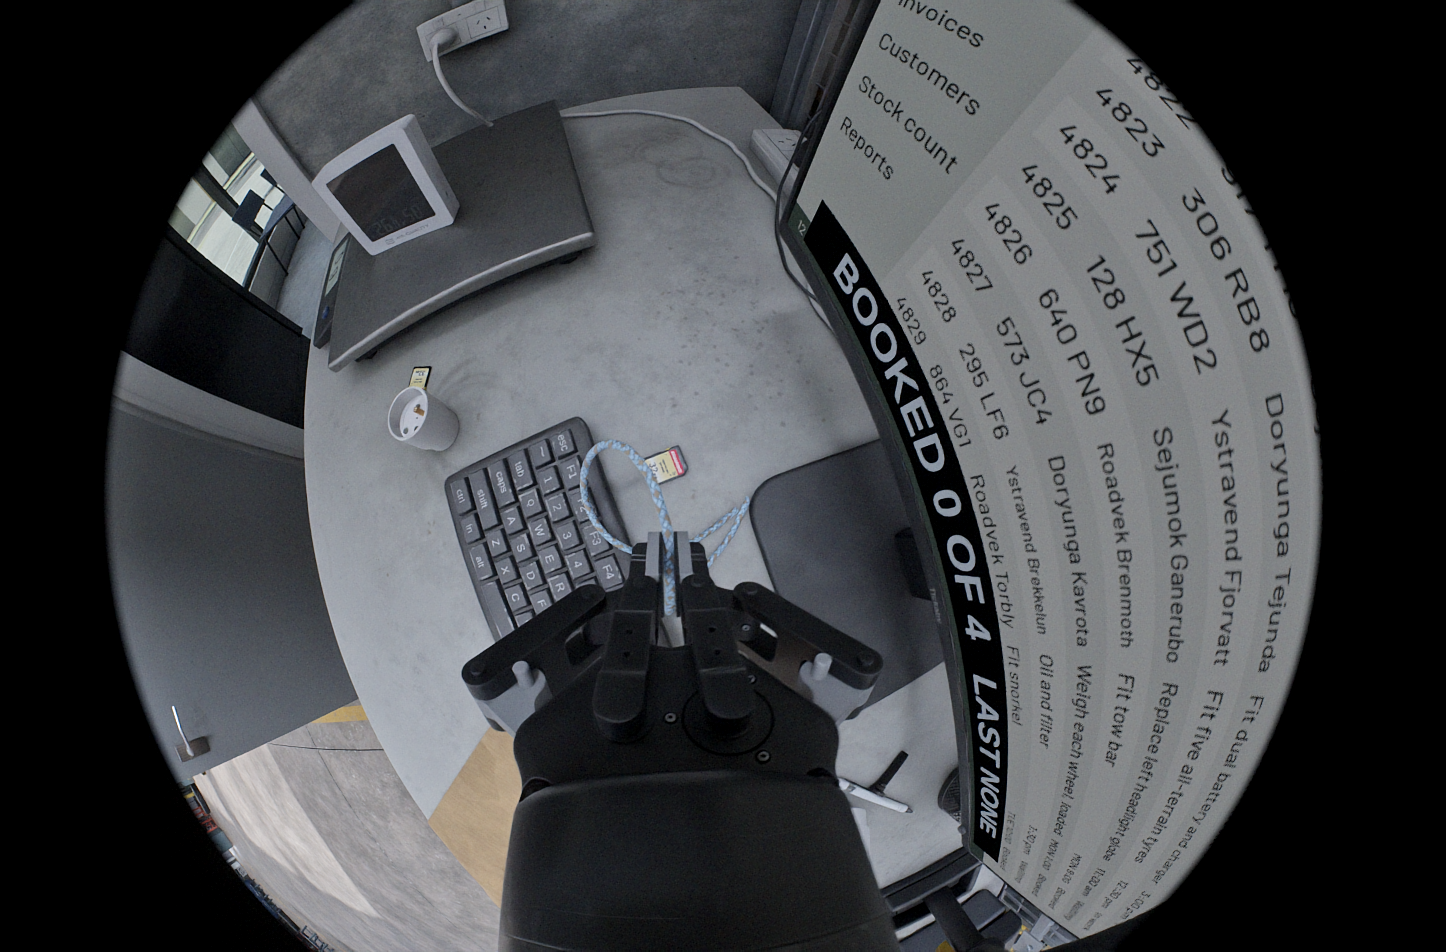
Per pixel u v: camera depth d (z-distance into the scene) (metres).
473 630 0.263
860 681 0.097
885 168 0.107
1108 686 0.073
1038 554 0.110
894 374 0.168
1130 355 0.053
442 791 0.234
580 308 0.302
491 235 0.252
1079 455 0.083
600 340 0.300
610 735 0.075
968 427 0.133
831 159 0.131
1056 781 0.093
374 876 0.709
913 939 0.233
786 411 0.310
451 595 0.263
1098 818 0.056
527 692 0.091
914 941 0.227
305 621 0.712
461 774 0.240
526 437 0.285
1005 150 0.056
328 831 0.707
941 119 0.068
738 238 0.327
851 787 0.270
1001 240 0.080
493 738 0.251
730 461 0.300
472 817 0.233
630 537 0.286
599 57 0.279
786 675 0.119
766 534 0.285
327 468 0.256
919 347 0.144
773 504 0.288
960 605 0.167
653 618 0.116
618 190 0.322
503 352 0.290
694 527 0.292
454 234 0.248
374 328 0.231
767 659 0.126
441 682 0.252
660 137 0.339
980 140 0.061
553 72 0.279
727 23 0.254
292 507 0.775
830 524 0.291
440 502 0.271
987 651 0.150
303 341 0.980
